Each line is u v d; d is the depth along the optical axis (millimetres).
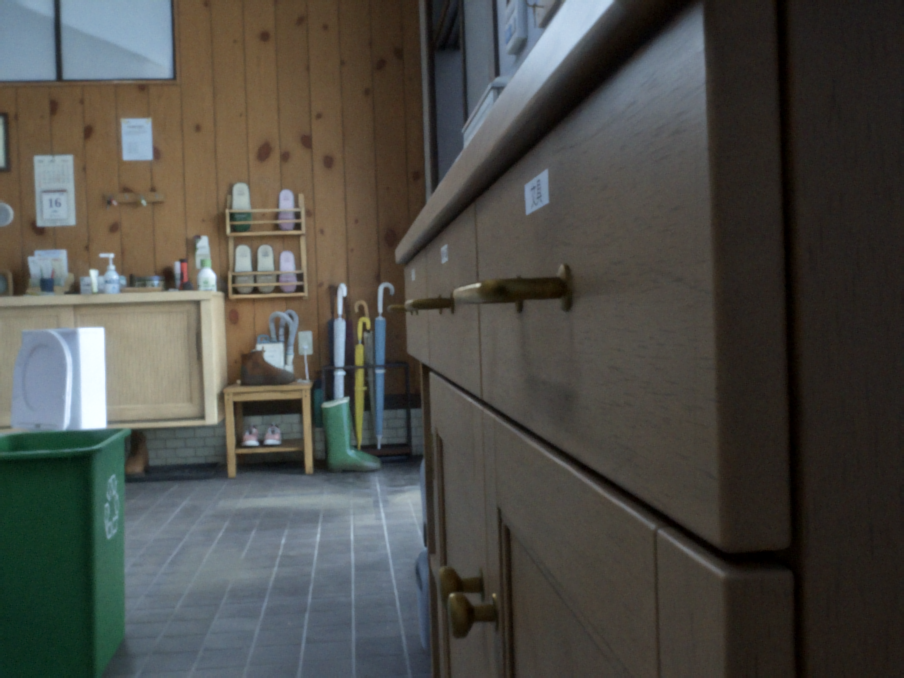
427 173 4789
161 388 4382
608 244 300
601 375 314
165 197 4775
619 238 287
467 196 619
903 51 215
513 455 495
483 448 613
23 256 4702
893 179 215
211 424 4822
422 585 1936
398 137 4902
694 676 236
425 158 4874
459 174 584
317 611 2367
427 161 4763
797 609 219
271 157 4831
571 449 362
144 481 4384
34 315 4281
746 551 216
